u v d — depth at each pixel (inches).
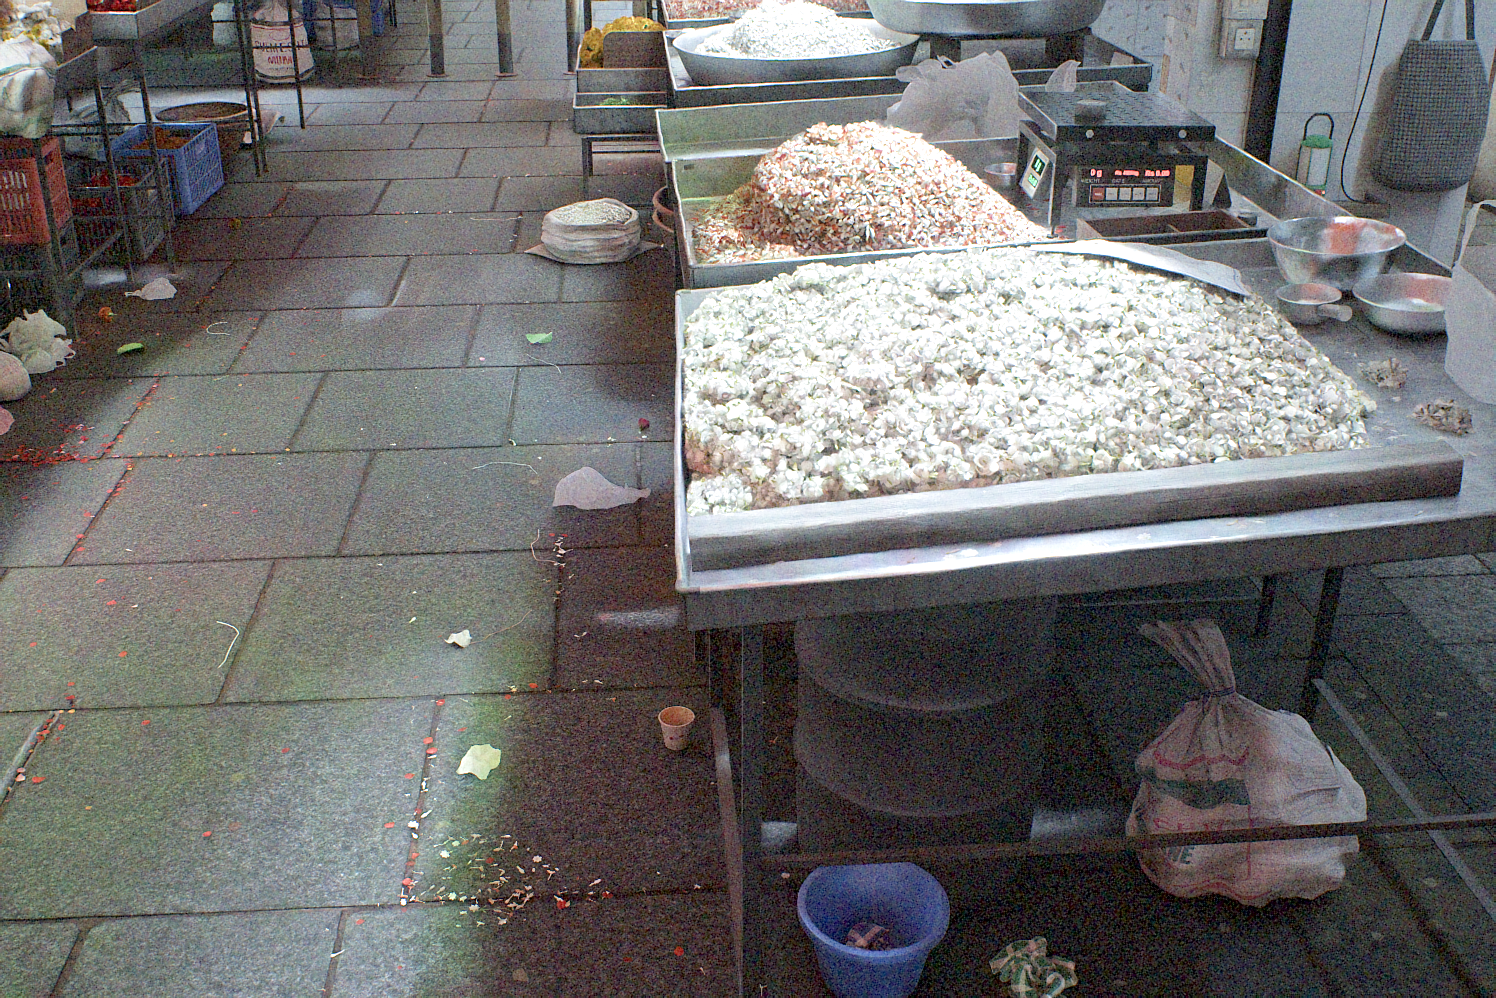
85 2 200.04
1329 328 97.40
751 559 74.33
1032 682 90.83
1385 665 123.74
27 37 184.46
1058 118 122.28
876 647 88.09
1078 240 106.07
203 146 256.89
